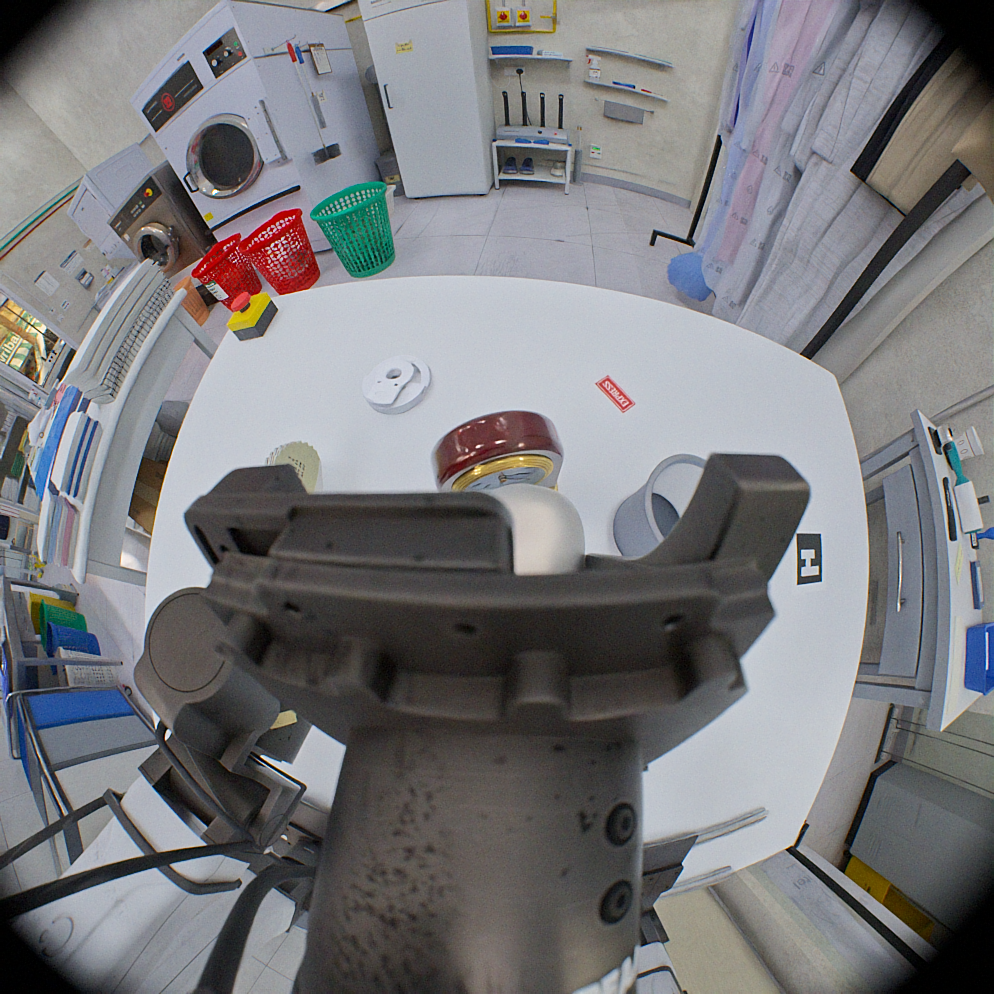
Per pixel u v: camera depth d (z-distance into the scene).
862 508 0.306
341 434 0.393
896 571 0.262
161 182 0.555
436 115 1.070
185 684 0.070
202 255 1.349
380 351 0.428
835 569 0.289
